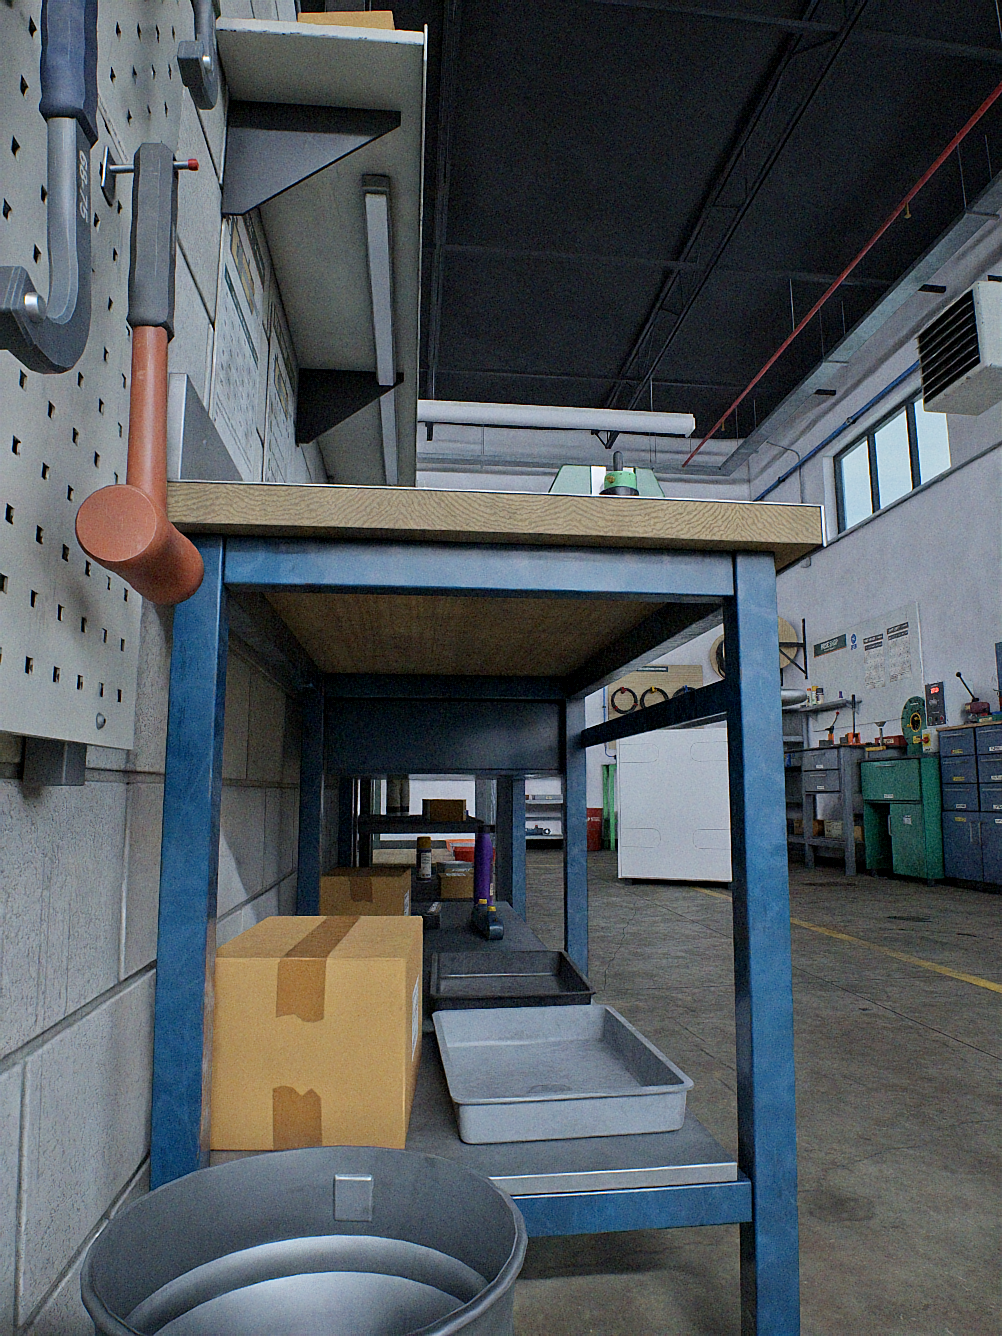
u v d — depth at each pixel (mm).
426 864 3575
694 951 3101
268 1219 606
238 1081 839
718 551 890
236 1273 587
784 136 4396
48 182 413
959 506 5698
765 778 857
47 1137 622
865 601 6914
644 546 879
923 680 6090
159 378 569
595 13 4125
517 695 1855
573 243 6005
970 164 5164
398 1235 611
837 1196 1195
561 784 8666
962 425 5665
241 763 1361
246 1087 839
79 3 420
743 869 850
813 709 7525
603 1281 990
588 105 4729
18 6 447
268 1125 835
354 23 1118
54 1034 649
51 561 523
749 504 864
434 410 6681
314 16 1120
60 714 541
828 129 4905
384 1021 854
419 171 1298
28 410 485
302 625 1296
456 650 1528
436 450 9015
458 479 8999
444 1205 598
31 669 499
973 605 5543
